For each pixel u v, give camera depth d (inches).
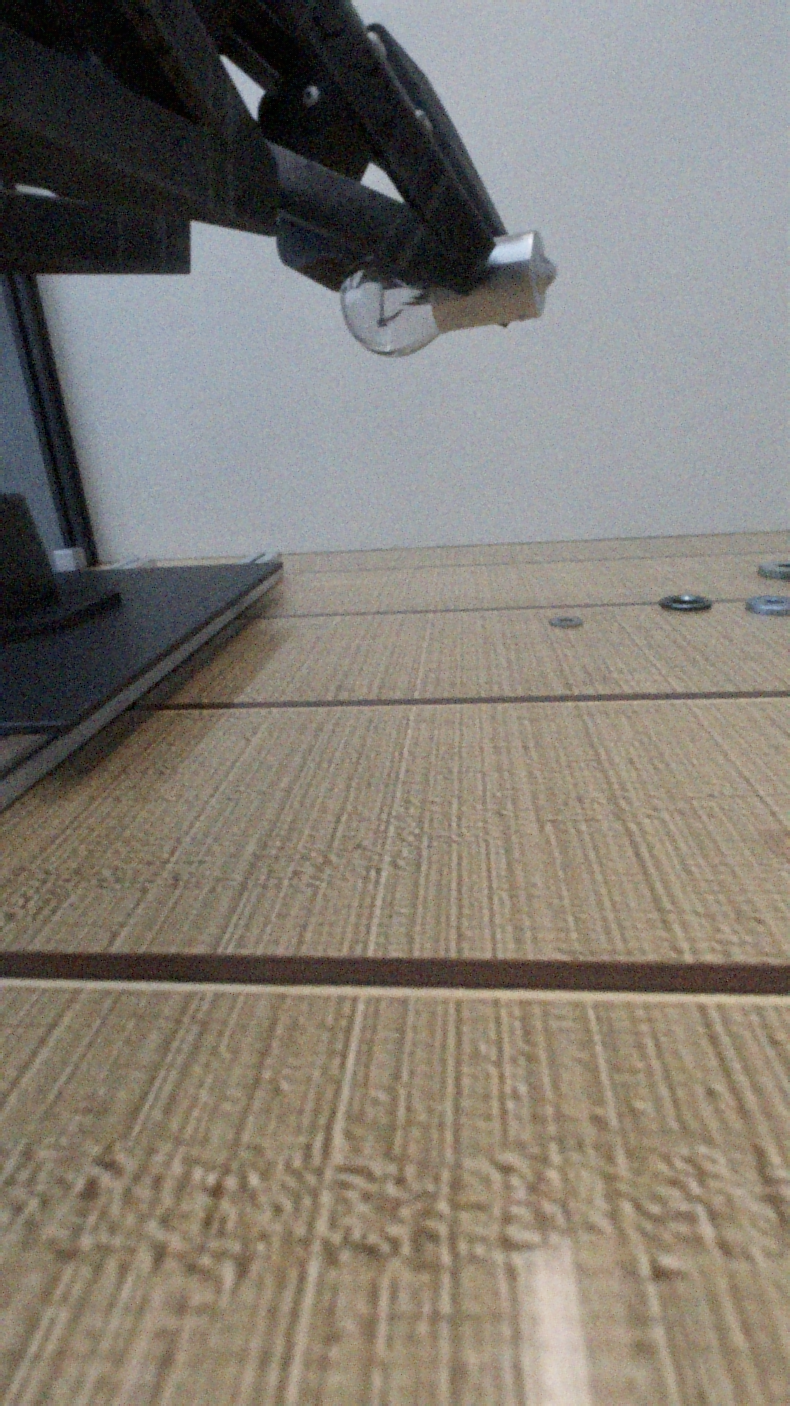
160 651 14.92
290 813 10.88
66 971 7.85
